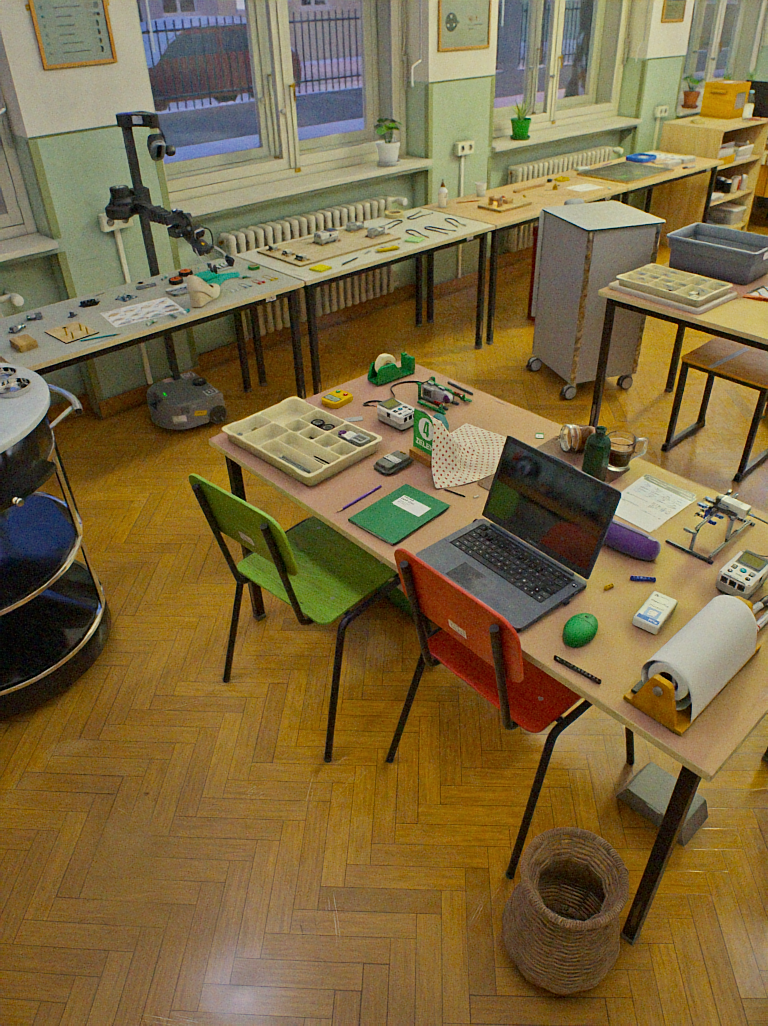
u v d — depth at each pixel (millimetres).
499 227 4075
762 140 5962
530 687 1751
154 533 3038
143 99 3321
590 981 1552
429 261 4587
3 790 2065
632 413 3768
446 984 1635
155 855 1902
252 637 2541
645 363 4251
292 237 4233
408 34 4313
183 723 2249
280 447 2101
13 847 1923
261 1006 1606
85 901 1804
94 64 3109
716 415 3734
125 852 1910
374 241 3796
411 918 1758
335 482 1992
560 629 1525
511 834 1929
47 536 2317
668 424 3668
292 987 1637
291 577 2097
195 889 1827
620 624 1532
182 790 2059
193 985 1643
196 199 3872
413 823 1963
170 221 3066
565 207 3715
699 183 5715
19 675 2219
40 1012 1597
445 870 1854
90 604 2471
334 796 2035
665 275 3193
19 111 3024
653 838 1906
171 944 1718
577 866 1617
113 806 2021
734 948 1674
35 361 2706
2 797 2047
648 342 4495
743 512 1668
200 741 2194
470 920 1751
